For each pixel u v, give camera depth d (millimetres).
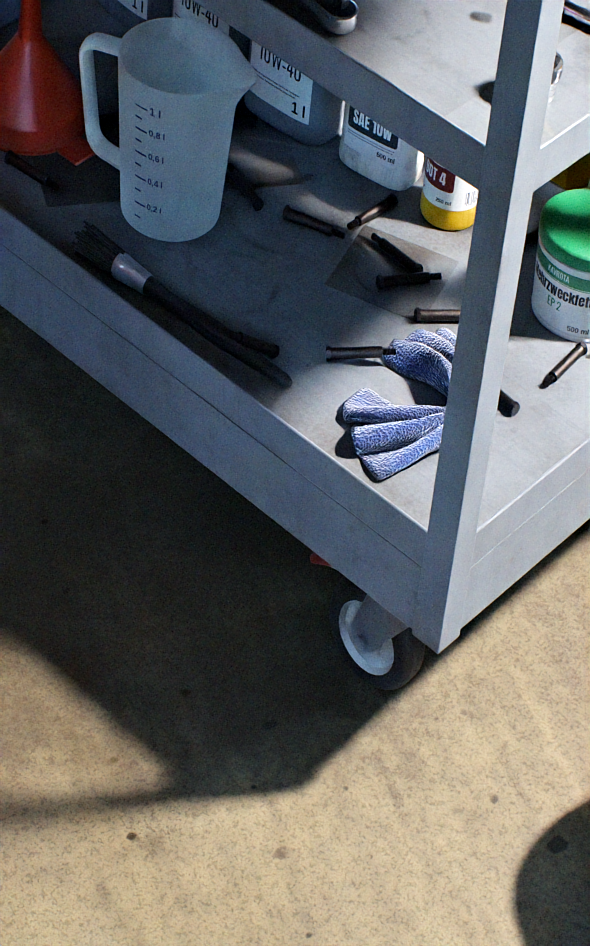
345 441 2131
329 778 2136
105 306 2207
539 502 2094
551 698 2230
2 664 2191
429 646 2065
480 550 2042
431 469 2117
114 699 2175
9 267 2290
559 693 2236
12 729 2138
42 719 2150
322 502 2098
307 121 2418
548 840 2112
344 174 2407
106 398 2457
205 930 2008
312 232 2336
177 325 2218
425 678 2232
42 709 2158
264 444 2122
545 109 1783
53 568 2282
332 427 2142
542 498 2095
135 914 2012
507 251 1835
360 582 2103
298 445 2090
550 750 2186
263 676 2213
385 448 2120
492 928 2039
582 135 1854
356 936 2019
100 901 2018
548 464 2137
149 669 2205
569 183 2509
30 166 2345
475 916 2046
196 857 2060
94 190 2347
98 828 2071
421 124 1841
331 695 2205
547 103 1907
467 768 2161
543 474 2079
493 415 1941
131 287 2241
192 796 2106
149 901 2023
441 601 2031
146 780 2113
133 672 2200
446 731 2189
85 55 2273
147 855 2056
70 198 2335
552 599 2321
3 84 2366
